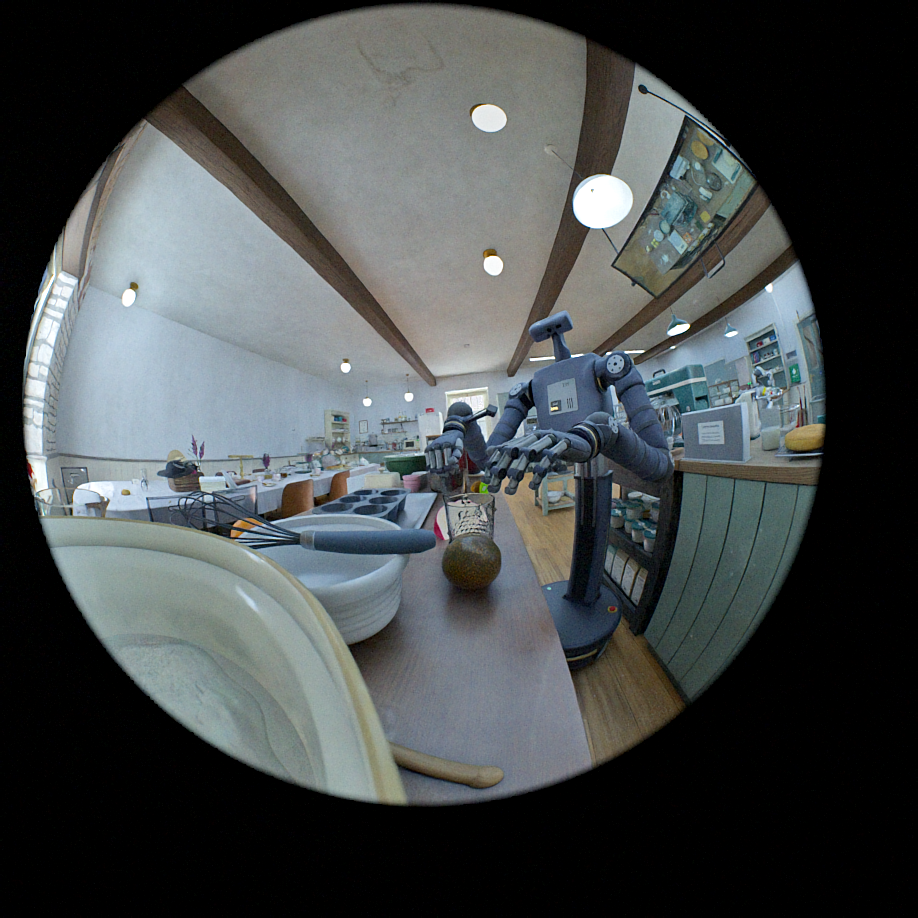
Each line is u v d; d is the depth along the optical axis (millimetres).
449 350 4766
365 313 2669
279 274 1915
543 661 88
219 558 92
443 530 408
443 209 1459
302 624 60
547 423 782
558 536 1831
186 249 1032
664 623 243
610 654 358
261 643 56
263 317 2619
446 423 583
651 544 576
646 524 703
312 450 5182
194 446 1602
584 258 1881
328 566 244
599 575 634
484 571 199
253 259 1577
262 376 3851
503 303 3003
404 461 1081
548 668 78
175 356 1984
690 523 344
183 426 2106
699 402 509
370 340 3955
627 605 560
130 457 1154
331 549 153
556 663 80
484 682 82
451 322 3547
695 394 514
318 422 5570
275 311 2562
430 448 498
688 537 333
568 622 552
